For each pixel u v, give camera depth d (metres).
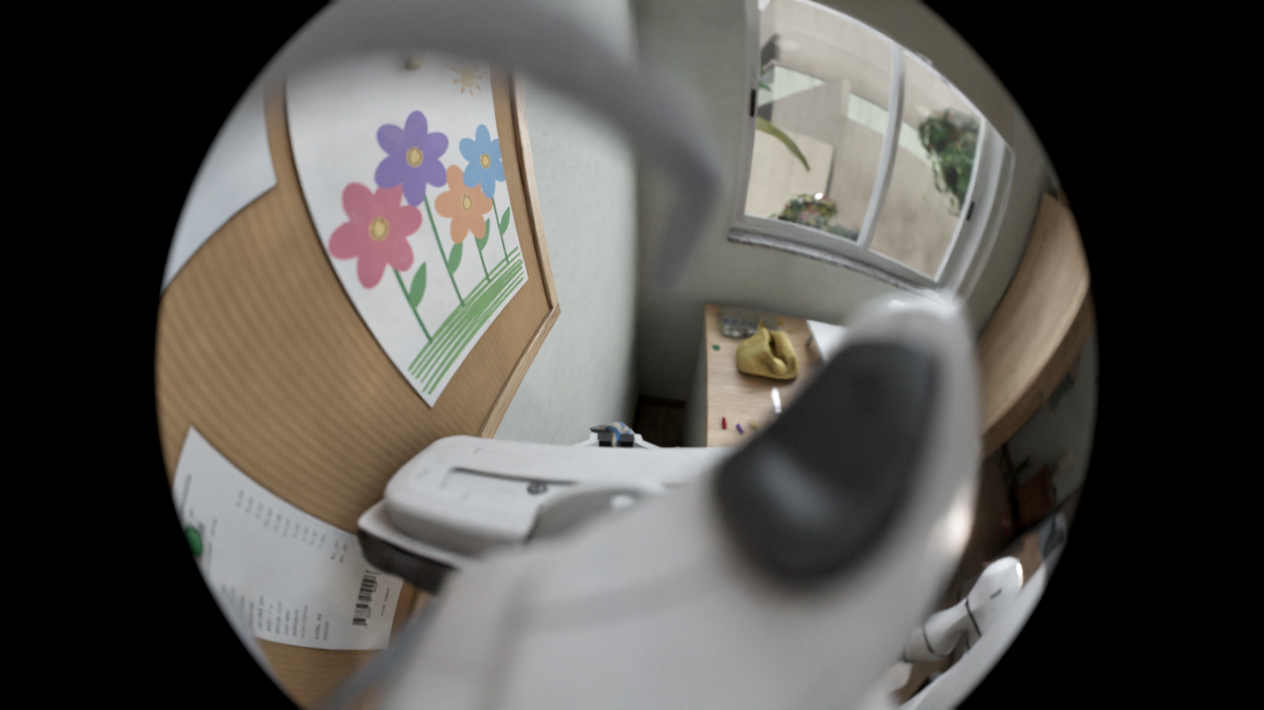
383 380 0.087
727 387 0.685
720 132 0.537
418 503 0.064
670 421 1.484
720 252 0.832
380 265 0.075
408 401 0.103
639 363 1.327
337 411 0.063
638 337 1.154
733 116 0.489
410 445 0.104
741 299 0.949
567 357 0.358
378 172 0.057
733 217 0.796
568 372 0.369
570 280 0.329
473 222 0.126
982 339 0.554
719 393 0.673
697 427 0.830
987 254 0.333
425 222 0.093
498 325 0.176
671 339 1.172
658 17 0.278
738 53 0.329
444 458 0.098
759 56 0.357
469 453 0.108
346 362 0.067
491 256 0.151
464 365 0.146
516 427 0.241
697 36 0.313
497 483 0.091
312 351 0.050
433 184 0.088
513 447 0.122
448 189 0.099
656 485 0.075
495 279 0.161
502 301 0.174
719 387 0.686
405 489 0.068
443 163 0.088
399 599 0.073
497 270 0.161
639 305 1.056
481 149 0.109
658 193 0.724
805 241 0.778
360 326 0.072
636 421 1.441
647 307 1.070
